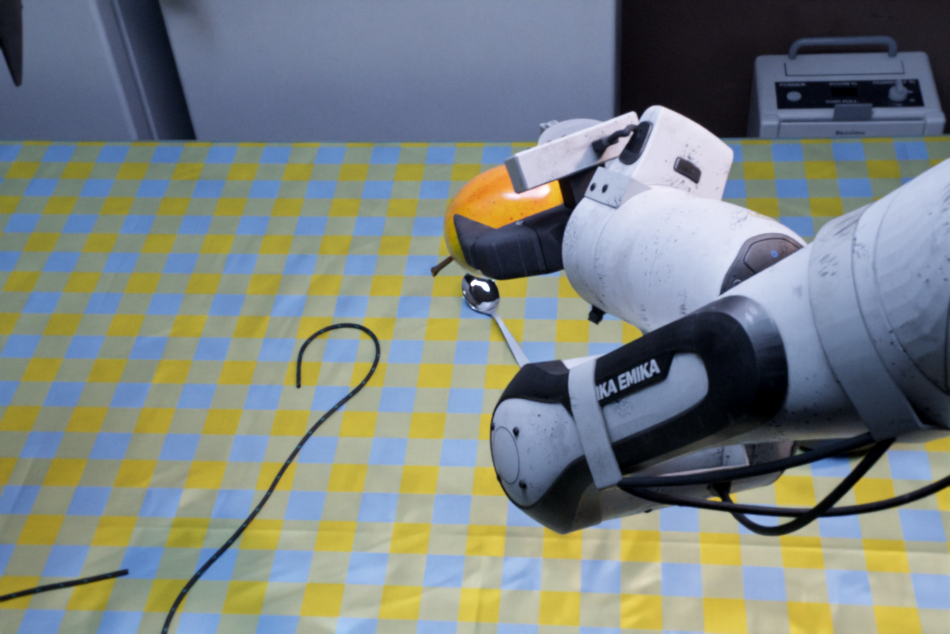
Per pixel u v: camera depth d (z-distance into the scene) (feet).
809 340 1.869
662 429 2.069
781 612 3.903
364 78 5.925
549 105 5.925
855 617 3.877
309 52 5.862
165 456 4.515
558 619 3.933
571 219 2.740
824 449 1.903
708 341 1.957
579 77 5.810
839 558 4.027
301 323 4.955
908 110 7.481
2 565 4.229
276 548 4.196
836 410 1.882
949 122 8.435
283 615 4.011
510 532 4.177
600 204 2.678
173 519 4.312
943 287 1.657
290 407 4.641
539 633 3.902
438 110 6.002
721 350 1.936
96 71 6.013
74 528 4.316
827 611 3.896
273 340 4.897
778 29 8.092
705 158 2.745
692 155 2.728
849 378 1.829
